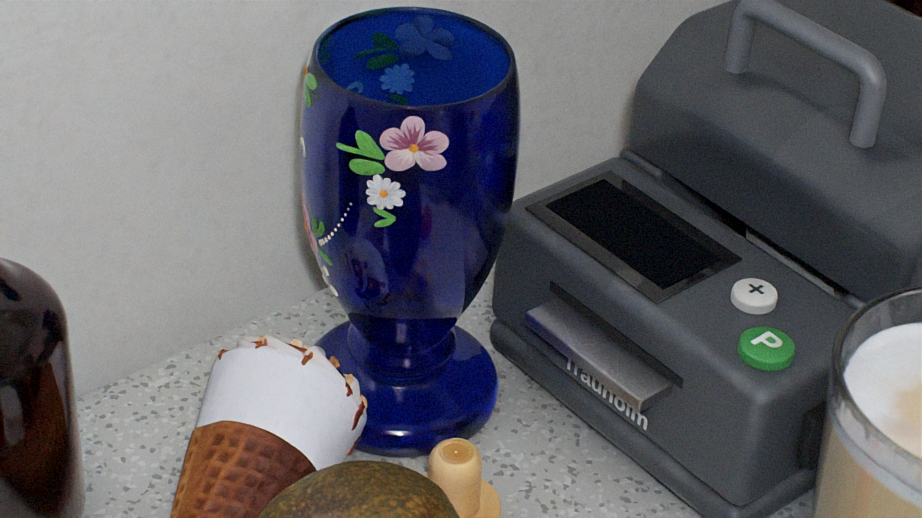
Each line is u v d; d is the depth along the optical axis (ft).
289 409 1.840
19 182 1.937
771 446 1.843
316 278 2.365
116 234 2.077
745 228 2.321
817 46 1.872
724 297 1.912
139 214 2.085
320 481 1.623
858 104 1.859
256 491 1.791
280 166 2.205
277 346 1.880
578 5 2.438
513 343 2.122
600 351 1.925
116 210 2.057
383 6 2.180
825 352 1.845
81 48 1.899
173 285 2.186
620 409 1.983
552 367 2.081
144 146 2.034
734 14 1.960
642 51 2.596
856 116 1.867
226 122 2.103
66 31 1.874
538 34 2.412
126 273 2.121
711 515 1.919
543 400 2.123
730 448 1.848
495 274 2.098
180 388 2.102
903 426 1.437
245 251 2.243
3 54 1.834
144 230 2.104
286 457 1.822
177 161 2.082
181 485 1.821
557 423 2.089
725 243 1.997
